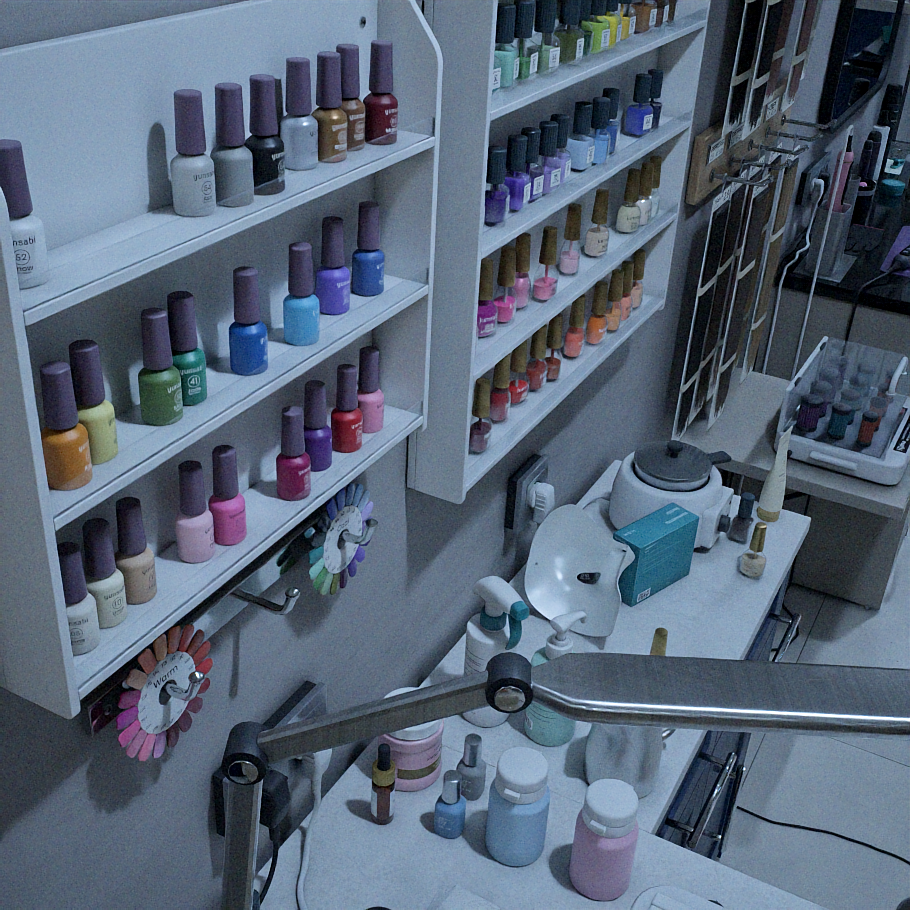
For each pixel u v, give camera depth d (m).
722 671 0.663
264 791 1.079
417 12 0.919
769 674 0.663
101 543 0.768
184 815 1.039
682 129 1.559
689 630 1.544
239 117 0.753
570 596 1.554
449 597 1.470
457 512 1.415
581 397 1.722
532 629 1.529
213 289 0.845
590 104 1.309
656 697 0.641
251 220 0.765
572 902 1.158
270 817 1.092
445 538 1.404
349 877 1.170
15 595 0.714
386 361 1.079
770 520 1.783
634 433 2.047
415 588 1.365
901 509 2.149
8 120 0.640
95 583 0.781
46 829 0.867
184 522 0.851
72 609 0.756
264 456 0.969
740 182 1.923
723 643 1.524
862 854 2.204
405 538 1.299
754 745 2.443
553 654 1.297
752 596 1.617
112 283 0.665
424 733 1.237
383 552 1.258
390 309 0.970
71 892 0.918
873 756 2.433
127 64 0.707
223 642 1.016
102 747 0.901
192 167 0.738
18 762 0.817
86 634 0.766
